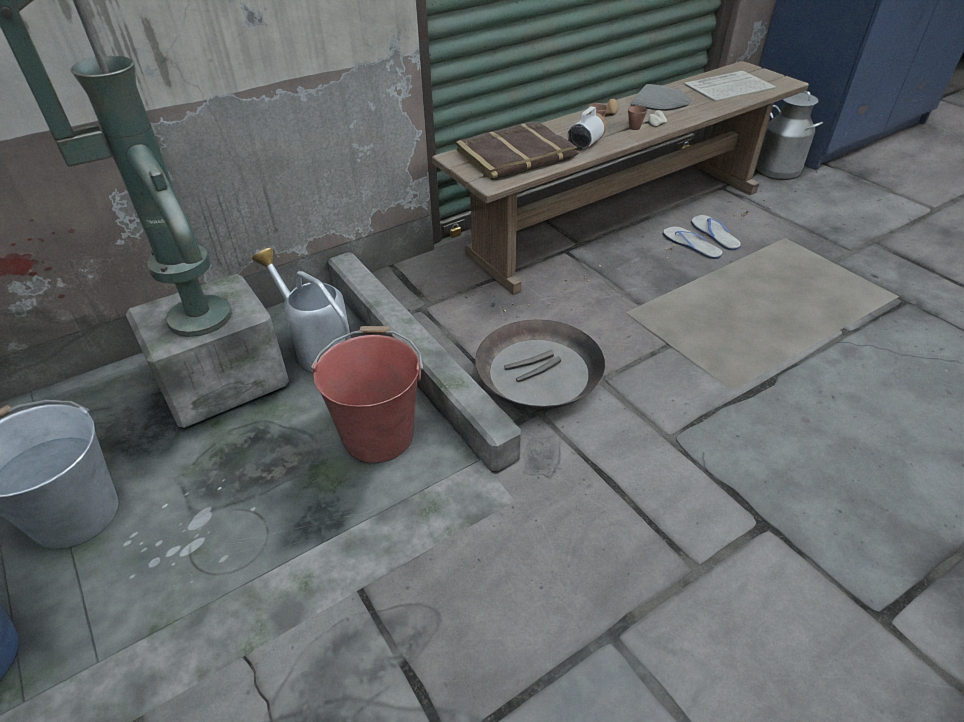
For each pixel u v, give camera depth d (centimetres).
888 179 308.8
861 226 279.9
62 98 175.8
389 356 191.8
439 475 186.5
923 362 219.3
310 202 230.2
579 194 259.2
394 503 179.8
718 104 262.8
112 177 192.3
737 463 189.8
